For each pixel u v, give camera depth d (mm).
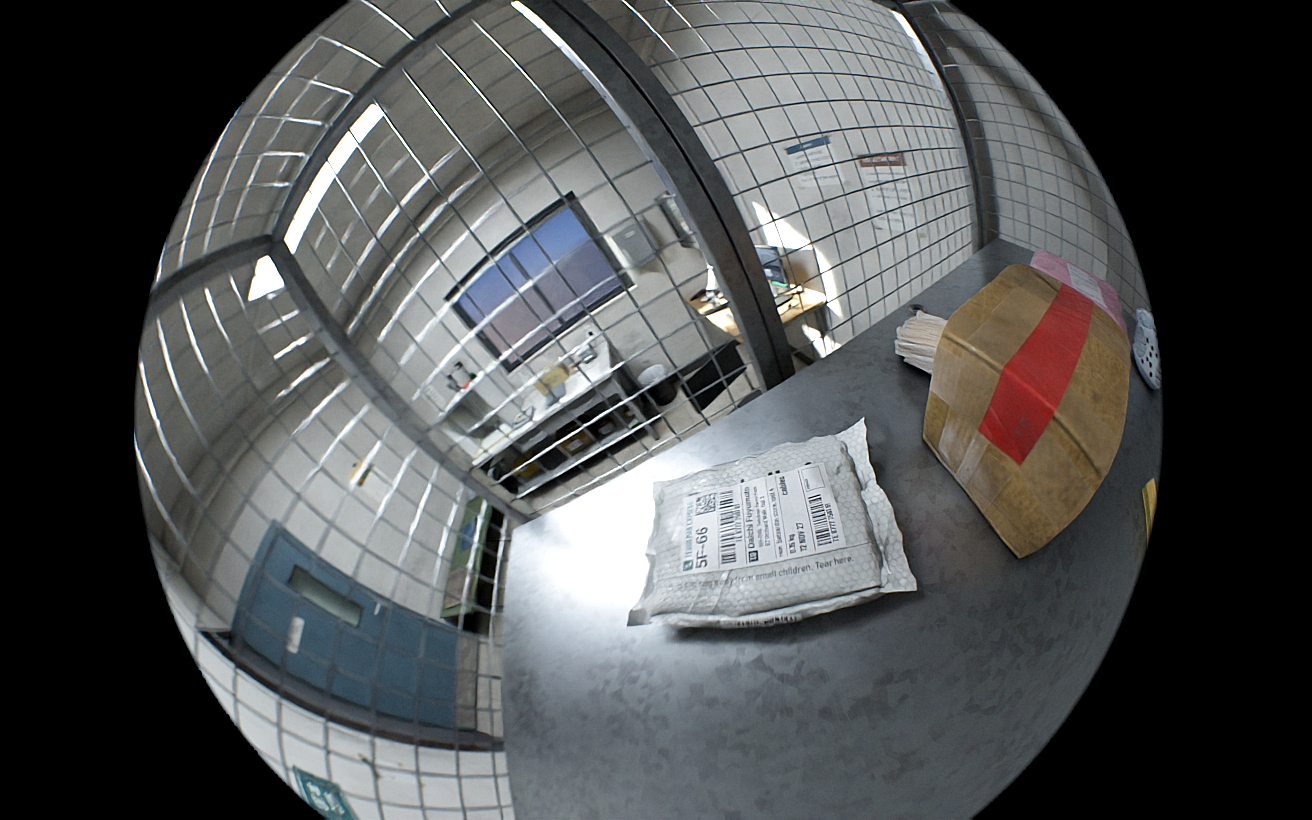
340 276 1102
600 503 366
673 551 222
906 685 74
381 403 293
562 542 349
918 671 75
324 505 1162
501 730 1002
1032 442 56
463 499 2793
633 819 61
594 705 170
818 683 115
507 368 2558
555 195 1715
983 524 104
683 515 237
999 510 88
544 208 1769
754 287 314
